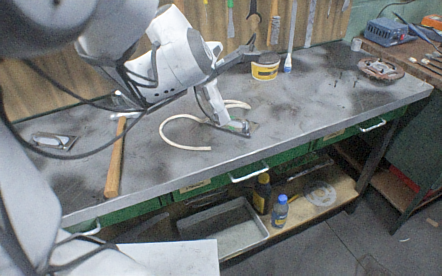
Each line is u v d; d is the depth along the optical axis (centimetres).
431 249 133.4
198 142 78.0
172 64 49.1
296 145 80.0
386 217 149.1
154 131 82.4
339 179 146.8
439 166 105.9
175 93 53.8
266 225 129.0
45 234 21.8
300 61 111.2
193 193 79.8
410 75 100.6
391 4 119.7
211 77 67.1
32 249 20.7
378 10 124.1
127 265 29.5
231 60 64.7
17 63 77.5
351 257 133.7
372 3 120.2
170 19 51.5
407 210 126.6
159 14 53.0
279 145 76.7
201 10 90.8
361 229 144.9
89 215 64.1
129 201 66.6
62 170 72.1
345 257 134.0
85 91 91.5
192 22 92.2
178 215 135.5
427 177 113.6
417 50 114.4
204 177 72.2
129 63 50.3
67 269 27.4
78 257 27.3
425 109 106.1
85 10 15.5
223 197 141.5
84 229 71.1
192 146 76.9
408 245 135.9
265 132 79.8
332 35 119.8
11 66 77.2
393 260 130.7
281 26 106.8
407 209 126.4
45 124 87.9
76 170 71.9
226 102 91.0
